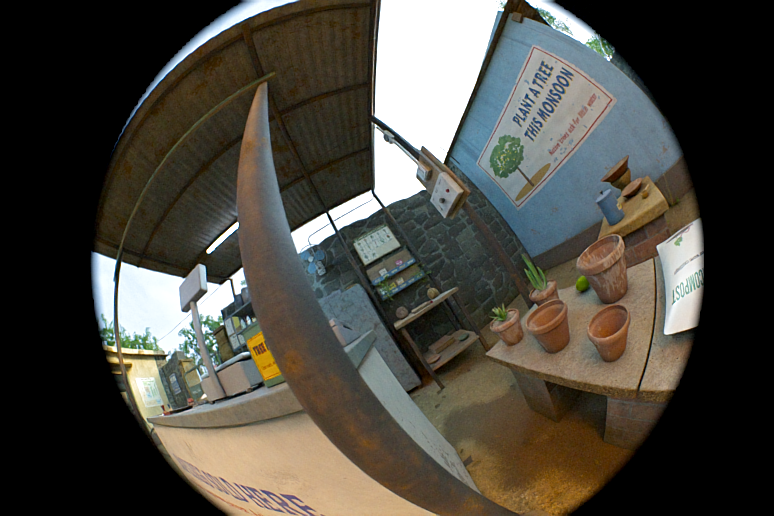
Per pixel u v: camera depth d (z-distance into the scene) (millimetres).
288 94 664
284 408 142
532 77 726
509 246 2481
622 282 209
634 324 121
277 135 928
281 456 124
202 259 1286
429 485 57
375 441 74
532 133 1302
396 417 328
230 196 1077
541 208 1831
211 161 635
